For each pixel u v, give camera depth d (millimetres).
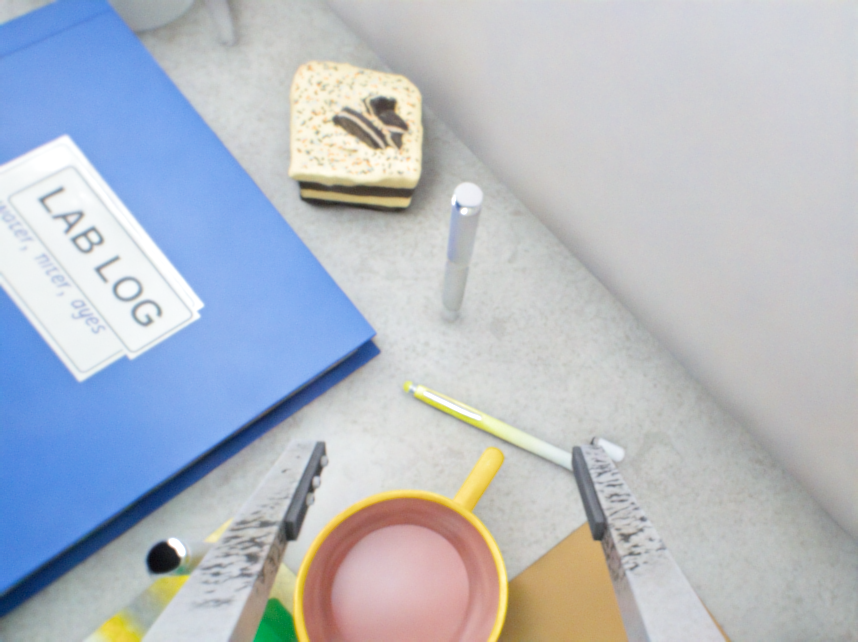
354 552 346
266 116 415
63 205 336
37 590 325
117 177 345
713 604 392
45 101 345
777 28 223
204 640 94
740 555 403
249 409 337
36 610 324
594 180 359
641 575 116
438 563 354
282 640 288
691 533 400
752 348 359
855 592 411
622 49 280
